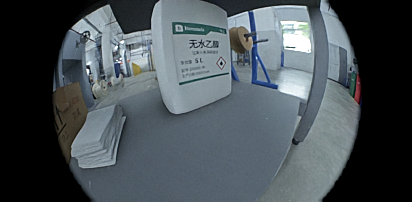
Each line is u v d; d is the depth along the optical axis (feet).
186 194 0.176
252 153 0.297
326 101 1.289
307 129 0.588
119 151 0.287
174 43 0.433
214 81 0.677
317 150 0.468
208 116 0.572
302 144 0.691
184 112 0.618
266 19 5.487
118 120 0.455
